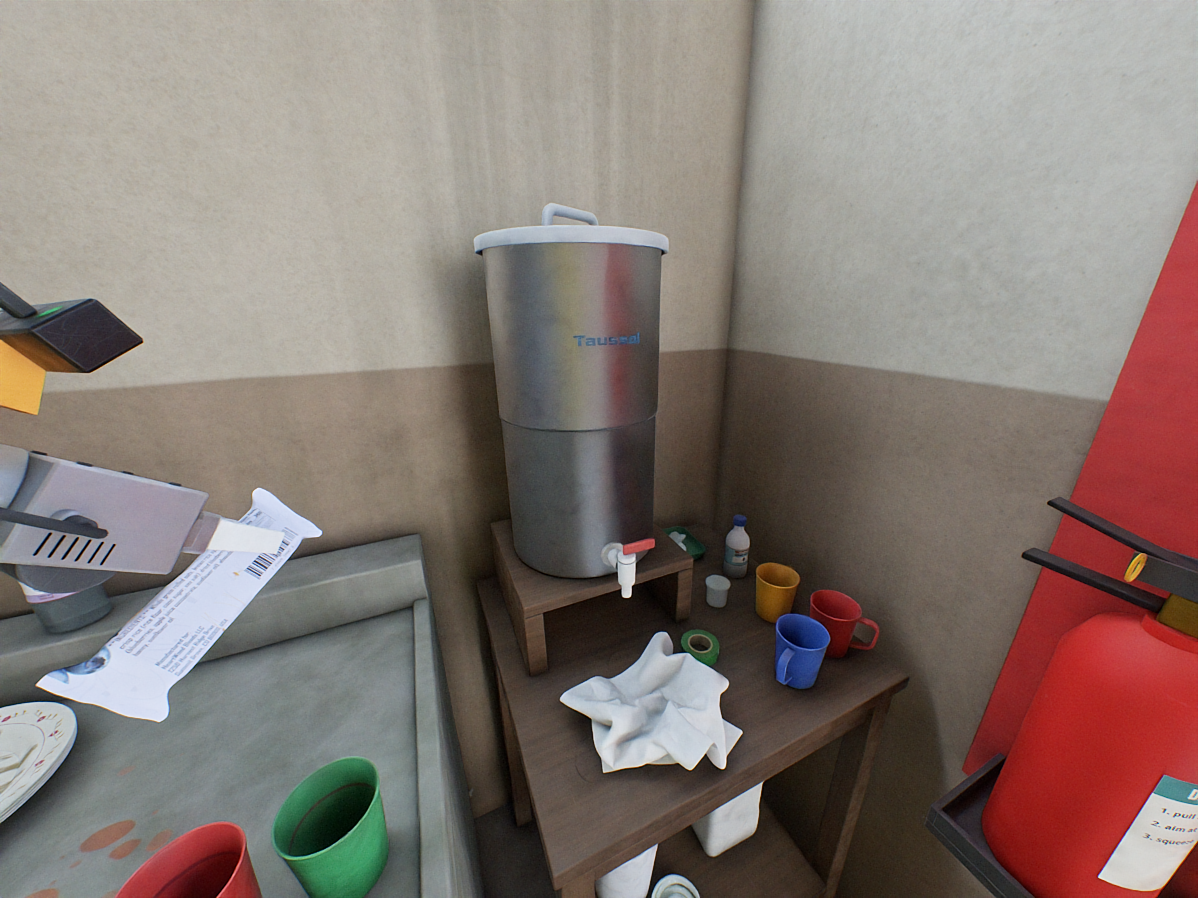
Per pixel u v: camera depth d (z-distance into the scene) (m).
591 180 0.764
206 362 0.620
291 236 0.617
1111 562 0.467
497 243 0.522
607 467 0.617
